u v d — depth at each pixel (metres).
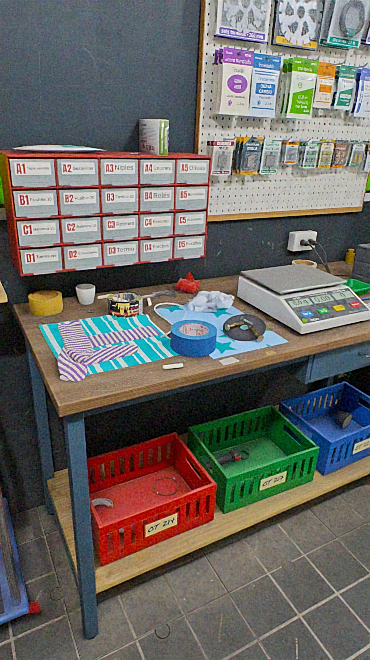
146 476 1.690
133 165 1.255
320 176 1.764
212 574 1.541
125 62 1.290
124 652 1.303
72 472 1.043
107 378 1.025
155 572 1.540
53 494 1.598
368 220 2.025
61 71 1.223
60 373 1.015
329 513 1.808
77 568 1.223
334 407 2.117
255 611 1.429
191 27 1.337
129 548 1.366
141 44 1.291
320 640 1.356
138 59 1.303
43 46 1.181
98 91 1.287
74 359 1.076
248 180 1.642
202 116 1.438
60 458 1.739
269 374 2.122
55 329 1.251
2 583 1.327
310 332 1.304
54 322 1.296
